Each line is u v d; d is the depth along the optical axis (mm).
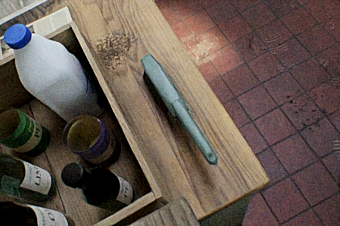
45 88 524
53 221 510
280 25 1759
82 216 590
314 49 1655
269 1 1843
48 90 531
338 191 1350
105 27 794
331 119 1484
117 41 767
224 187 573
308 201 1356
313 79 1586
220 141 611
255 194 1407
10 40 476
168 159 616
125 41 762
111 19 802
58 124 686
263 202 1388
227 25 1830
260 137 1514
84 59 701
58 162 647
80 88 572
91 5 837
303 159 1433
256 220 1363
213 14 1883
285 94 1581
